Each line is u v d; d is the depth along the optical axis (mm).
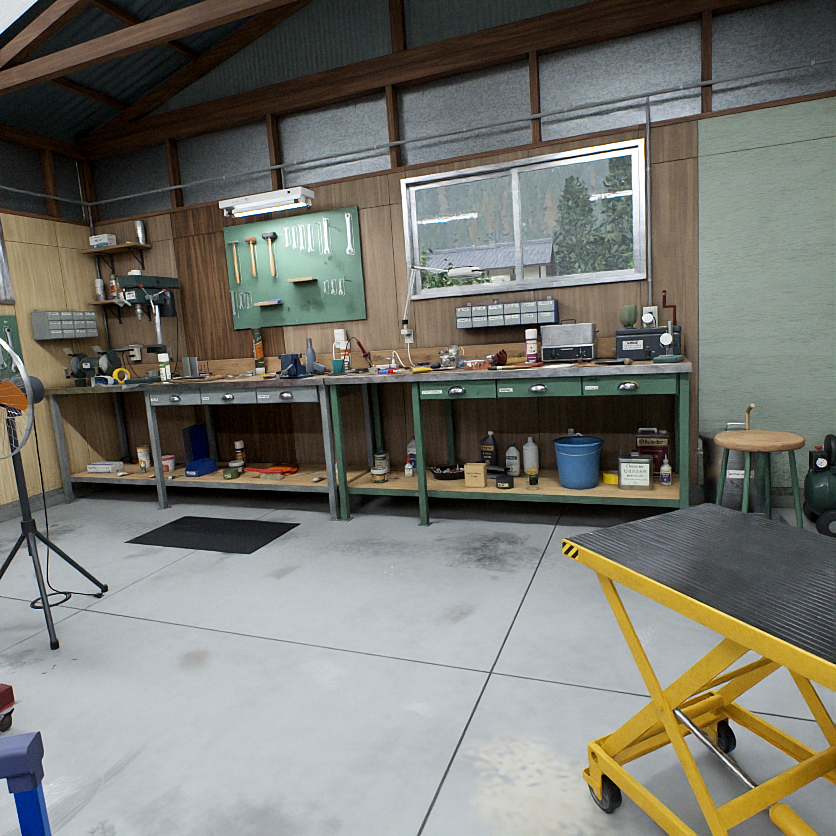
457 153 3684
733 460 2974
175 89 4286
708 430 3207
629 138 3248
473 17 3532
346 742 1622
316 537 3316
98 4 3427
